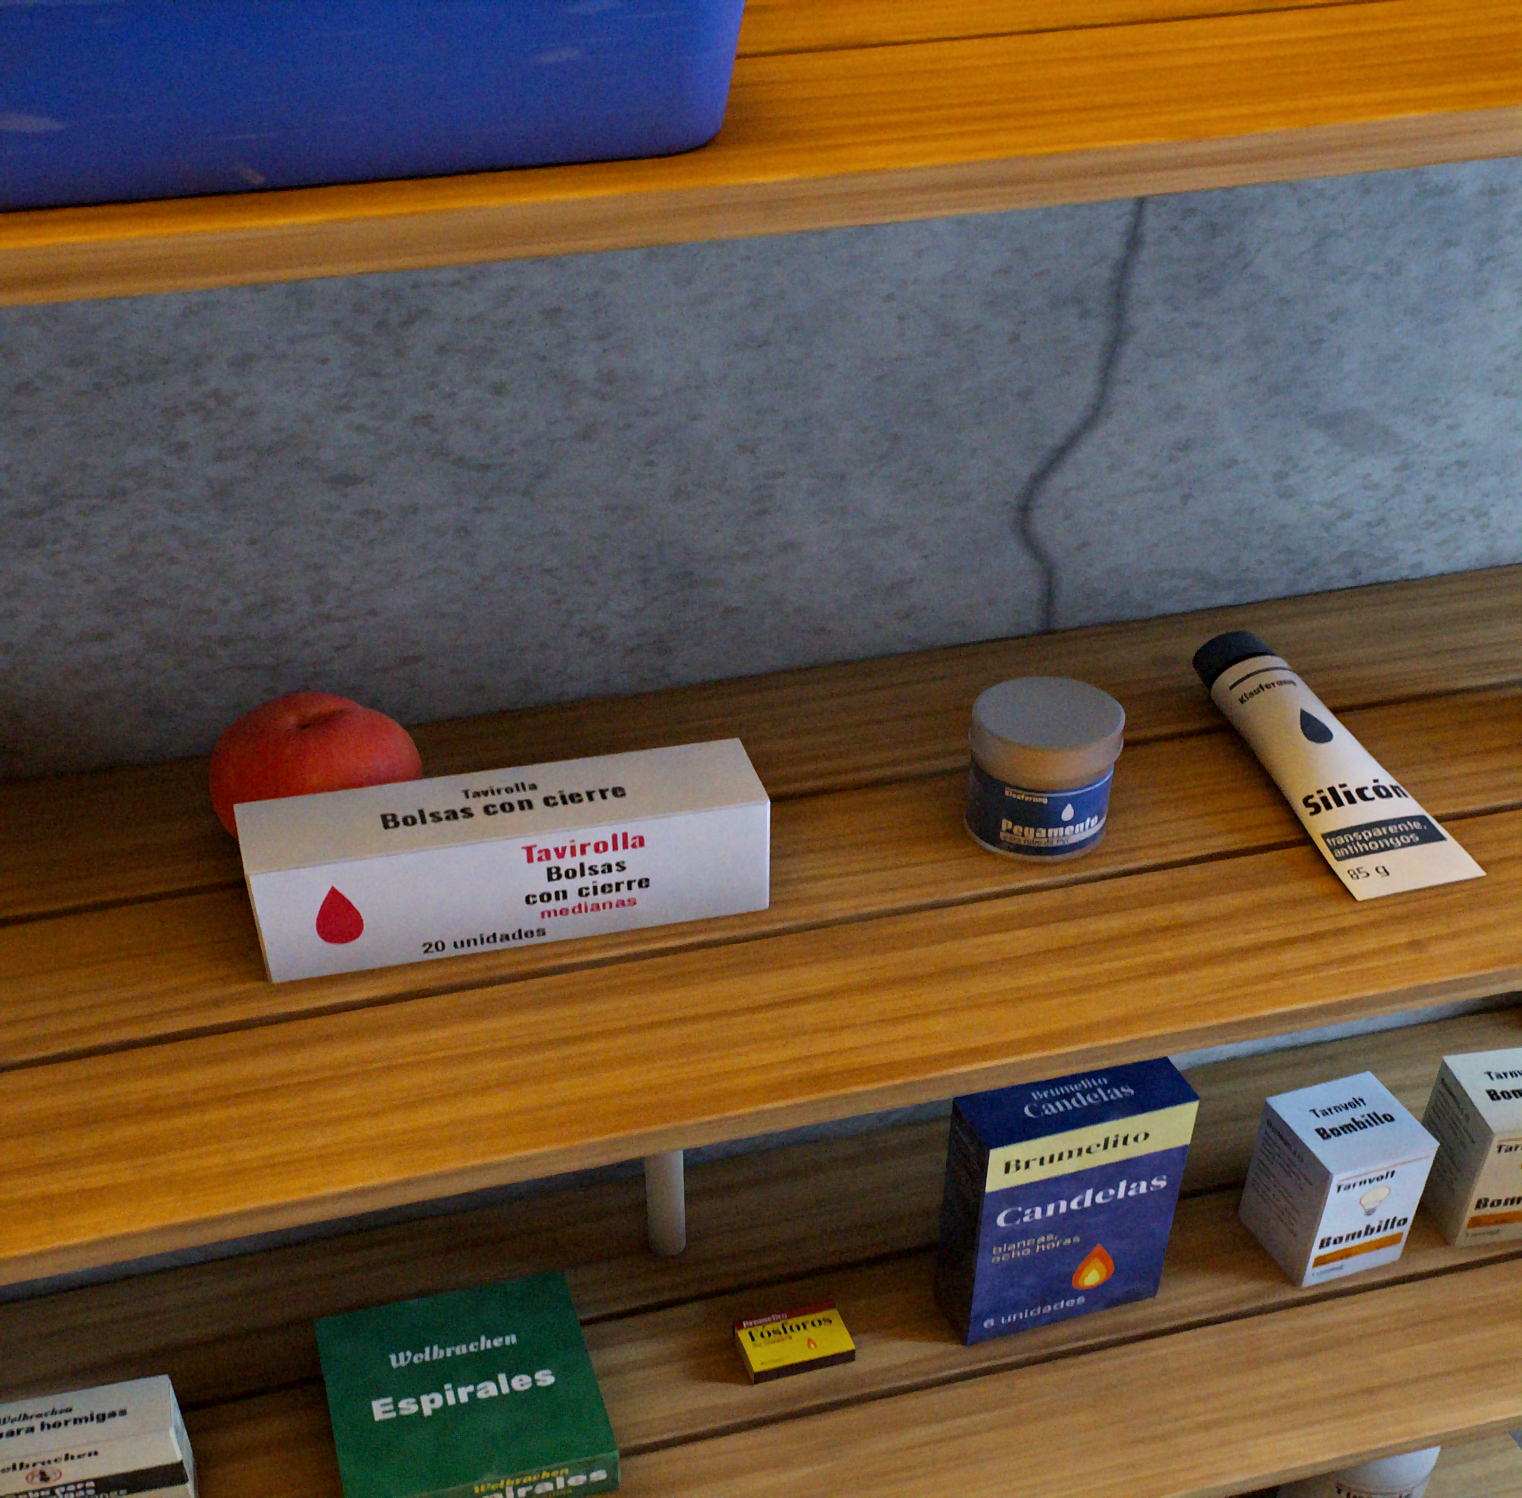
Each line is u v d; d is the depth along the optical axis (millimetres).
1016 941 910
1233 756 1019
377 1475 1106
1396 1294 1255
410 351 904
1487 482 1124
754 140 584
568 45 540
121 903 931
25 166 528
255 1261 1266
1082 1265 1202
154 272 536
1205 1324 1246
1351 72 631
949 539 1052
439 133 549
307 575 966
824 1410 1197
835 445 995
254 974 889
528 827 865
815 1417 1182
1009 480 1037
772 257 920
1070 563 1084
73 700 978
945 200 582
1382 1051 1417
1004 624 1100
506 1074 843
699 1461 1159
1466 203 1000
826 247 924
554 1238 1281
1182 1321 1238
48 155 527
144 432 897
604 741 1024
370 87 535
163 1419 1077
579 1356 1165
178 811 977
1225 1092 1385
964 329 971
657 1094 835
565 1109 828
